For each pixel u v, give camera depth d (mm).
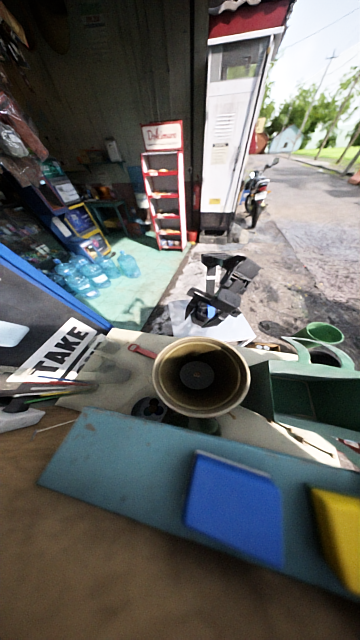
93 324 851
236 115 1540
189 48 1532
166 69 1644
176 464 177
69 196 1900
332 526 128
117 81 1783
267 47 1200
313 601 116
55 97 1976
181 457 181
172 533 145
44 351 618
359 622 109
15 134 952
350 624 107
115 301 1910
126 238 3336
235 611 103
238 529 128
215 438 194
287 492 160
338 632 102
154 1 1368
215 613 100
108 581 105
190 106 1850
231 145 1734
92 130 2193
